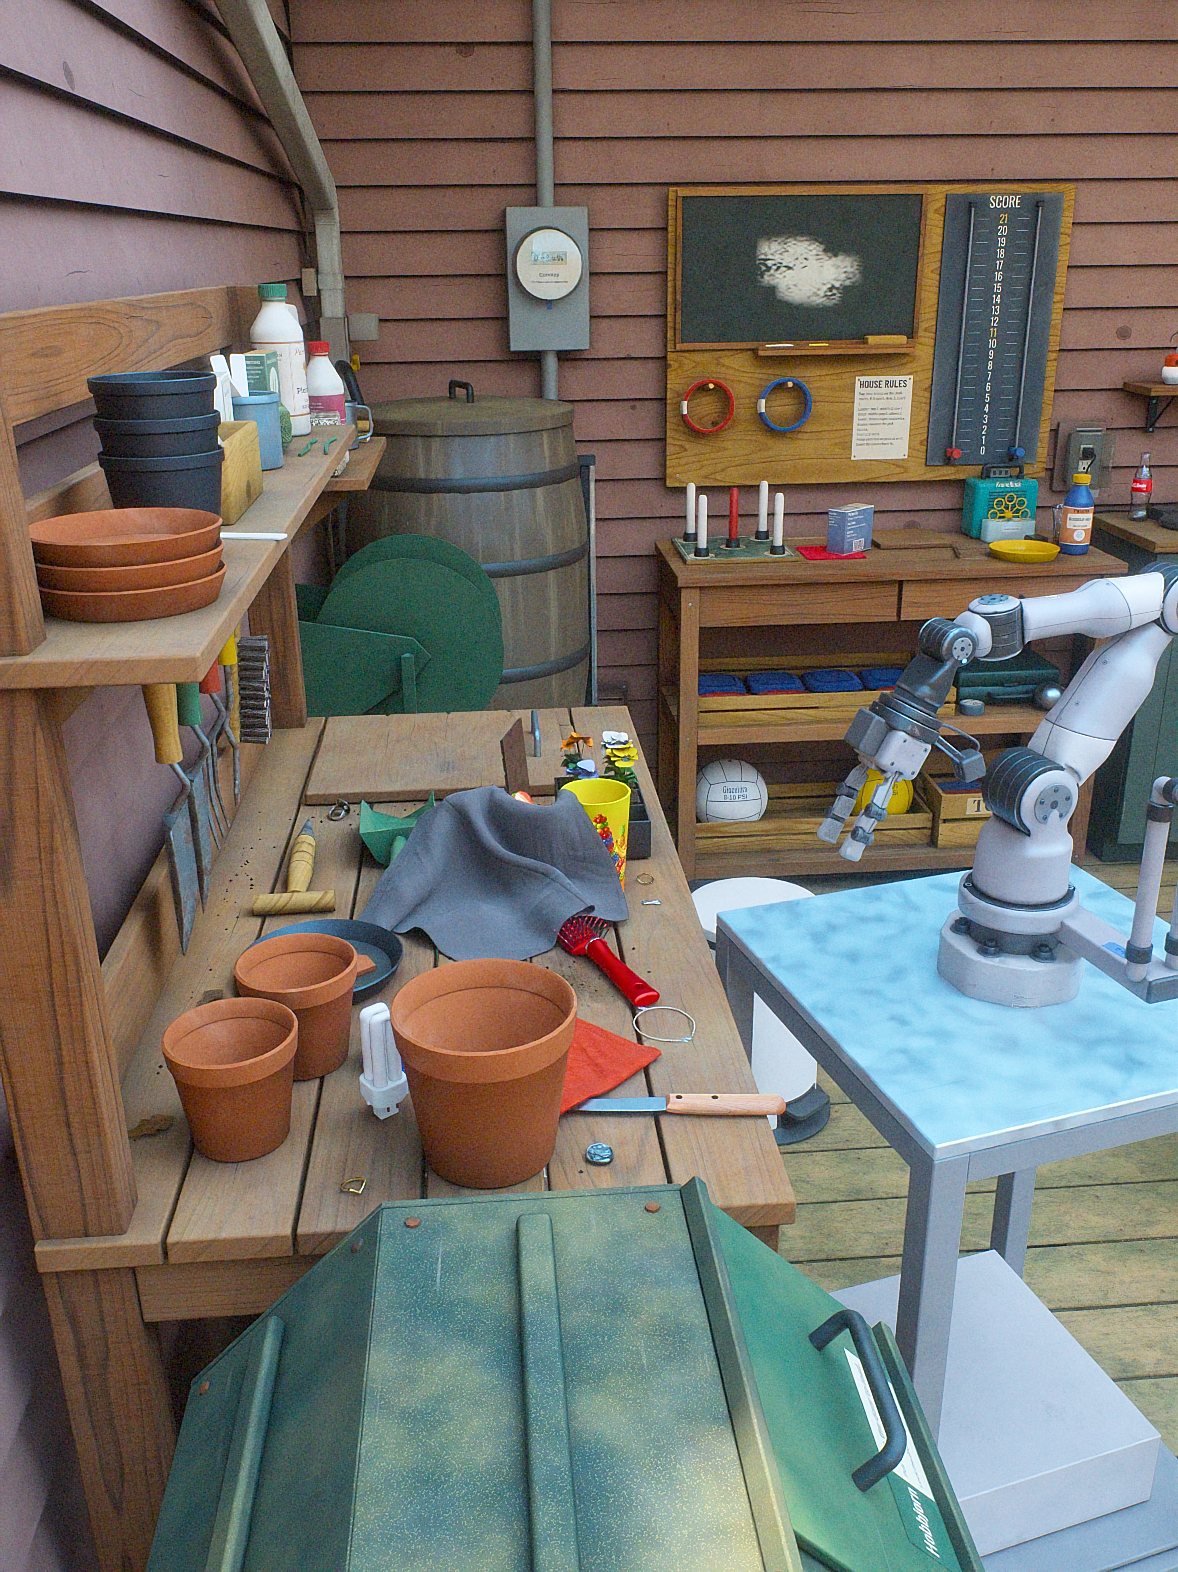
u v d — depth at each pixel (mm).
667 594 3493
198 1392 948
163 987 1390
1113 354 3568
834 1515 745
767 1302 889
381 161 3257
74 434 1375
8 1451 1053
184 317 1618
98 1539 1148
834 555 3386
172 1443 1152
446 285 3373
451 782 1864
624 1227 906
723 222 3320
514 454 2878
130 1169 1059
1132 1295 2184
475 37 3172
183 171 1935
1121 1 3265
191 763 1811
